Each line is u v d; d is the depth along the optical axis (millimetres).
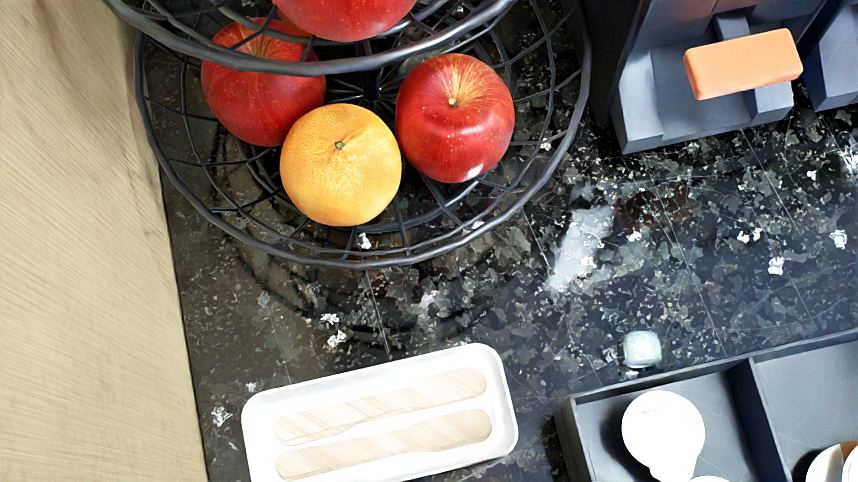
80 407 415
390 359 619
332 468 594
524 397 611
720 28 535
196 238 643
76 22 542
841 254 633
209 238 642
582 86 566
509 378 615
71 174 473
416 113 565
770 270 631
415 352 620
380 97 636
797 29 580
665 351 618
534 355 618
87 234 477
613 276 632
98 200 508
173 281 634
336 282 633
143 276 563
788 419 556
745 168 651
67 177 466
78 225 466
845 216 640
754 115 611
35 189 419
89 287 462
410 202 647
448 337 622
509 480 597
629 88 596
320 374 617
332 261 539
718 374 563
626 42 540
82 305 446
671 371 520
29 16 463
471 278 633
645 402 523
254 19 585
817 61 609
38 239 409
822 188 646
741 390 544
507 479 598
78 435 405
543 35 679
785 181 648
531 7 685
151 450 503
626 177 650
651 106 599
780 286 628
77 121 502
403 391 603
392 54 357
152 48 681
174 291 631
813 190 646
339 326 625
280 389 599
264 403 606
